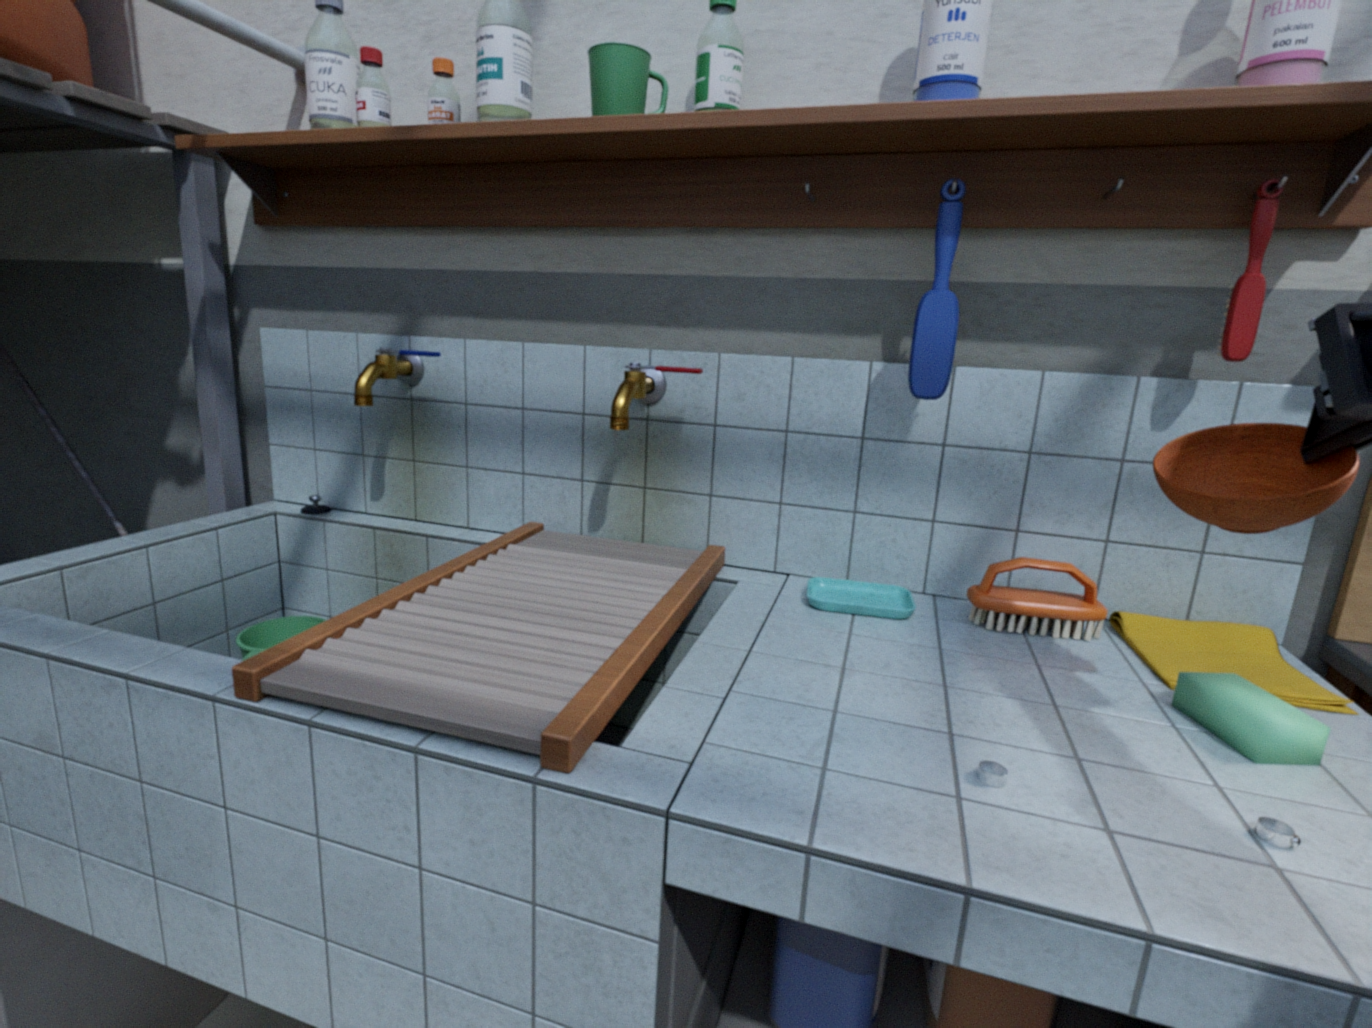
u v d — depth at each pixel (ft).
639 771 1.710
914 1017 2.746
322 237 3.664
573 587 2.727
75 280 4.260
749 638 2.512
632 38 2.993
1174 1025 1.324
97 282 4.208
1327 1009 1.236
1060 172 2.564
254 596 3.811
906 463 2.972
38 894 2.435
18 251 4.356
